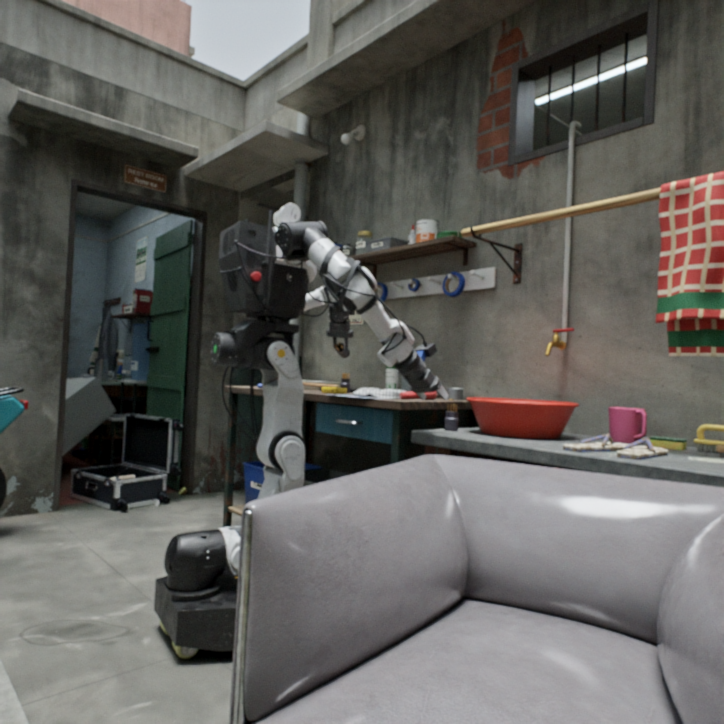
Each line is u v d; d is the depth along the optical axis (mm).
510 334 2395
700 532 925
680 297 1591
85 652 1771
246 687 760
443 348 2670
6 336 3255
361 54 2817
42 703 1502
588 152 2176
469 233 2197
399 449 2093
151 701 1526
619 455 1480
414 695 756
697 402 1849
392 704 746
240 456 4265
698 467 1364
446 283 2584
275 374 2106
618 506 1060
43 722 1424
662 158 1971
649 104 2010
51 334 3408
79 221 6396
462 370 2578
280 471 2044
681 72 1941
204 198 4054
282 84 3874
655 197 1683
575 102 3364
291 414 2011
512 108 2443
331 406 2419
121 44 3668
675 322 1649
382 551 901
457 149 2669
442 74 2766
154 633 1912
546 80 3135
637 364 1996
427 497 1084
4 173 3244
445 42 2689
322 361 3377
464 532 1145
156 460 3949
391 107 3031
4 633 1876
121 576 2413
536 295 2311
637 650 918
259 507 775
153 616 2040
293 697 793
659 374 1940
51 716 1449
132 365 4962
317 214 3491
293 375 1976
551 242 2273
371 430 2221
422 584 953
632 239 2032
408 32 2624
